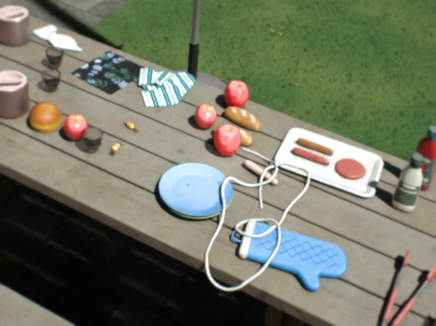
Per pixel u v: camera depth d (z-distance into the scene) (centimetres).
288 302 160.9
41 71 228.7
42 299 249.0
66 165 191.1
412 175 184.6
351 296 164.4
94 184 186.1
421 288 165.9
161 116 215.4
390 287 168.1
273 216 184.0
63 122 207.0
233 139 197.7
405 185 186.7
